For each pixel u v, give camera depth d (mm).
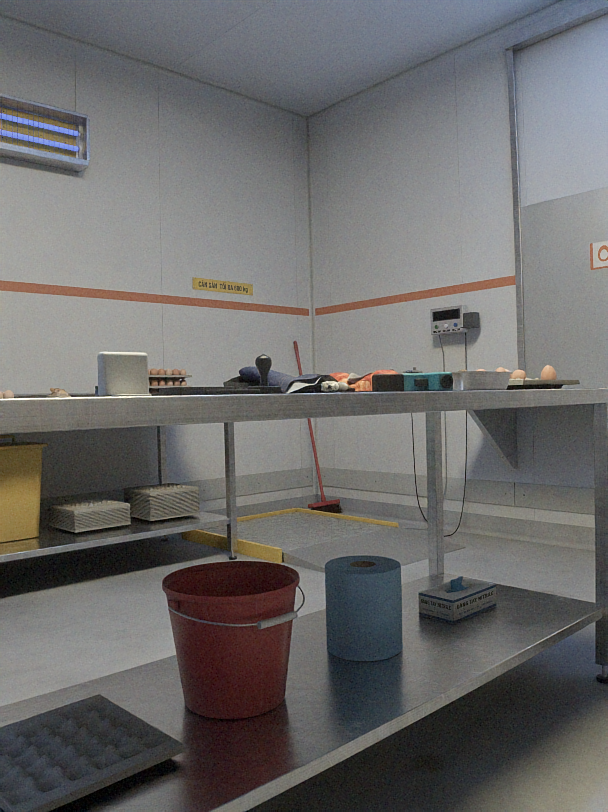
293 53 4131
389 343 4568
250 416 993
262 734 1235
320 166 5016
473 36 3954
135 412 867
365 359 4734
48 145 3736
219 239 4554
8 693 1931
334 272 4937
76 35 3824
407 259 4433
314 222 5080
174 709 1345
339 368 4926
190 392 1082
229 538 3577
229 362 4602
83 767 1086
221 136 4570
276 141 4901
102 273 3982
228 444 3561
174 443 4306
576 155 3555
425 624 1822
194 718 1304
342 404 1122
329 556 3445
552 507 3713
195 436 4413
